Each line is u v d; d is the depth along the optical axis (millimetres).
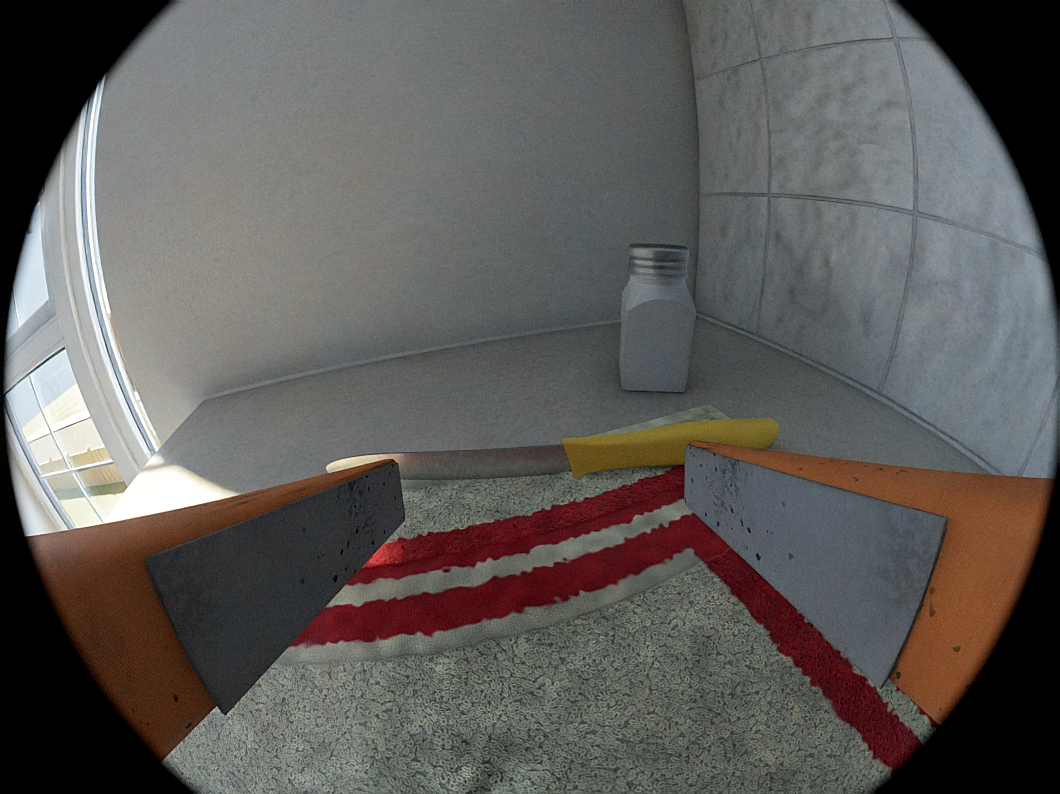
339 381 266
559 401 217
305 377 281
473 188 270
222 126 159
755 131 230
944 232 100
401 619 86
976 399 97
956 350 112
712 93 254
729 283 332
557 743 53
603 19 215
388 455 131
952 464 103
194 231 190
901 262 144
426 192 259
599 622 85
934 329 128
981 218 65
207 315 226
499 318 331
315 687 60
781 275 263
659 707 59
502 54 216
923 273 127
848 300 200
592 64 240
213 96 138
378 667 70
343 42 166
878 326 177
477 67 217
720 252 332
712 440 137
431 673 71
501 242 300
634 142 290
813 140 178
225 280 223
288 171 207
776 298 276
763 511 55
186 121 136
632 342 207
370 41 174
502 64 221
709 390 218
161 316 203
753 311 309
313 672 64
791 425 171
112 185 116
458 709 62
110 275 154
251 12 105
